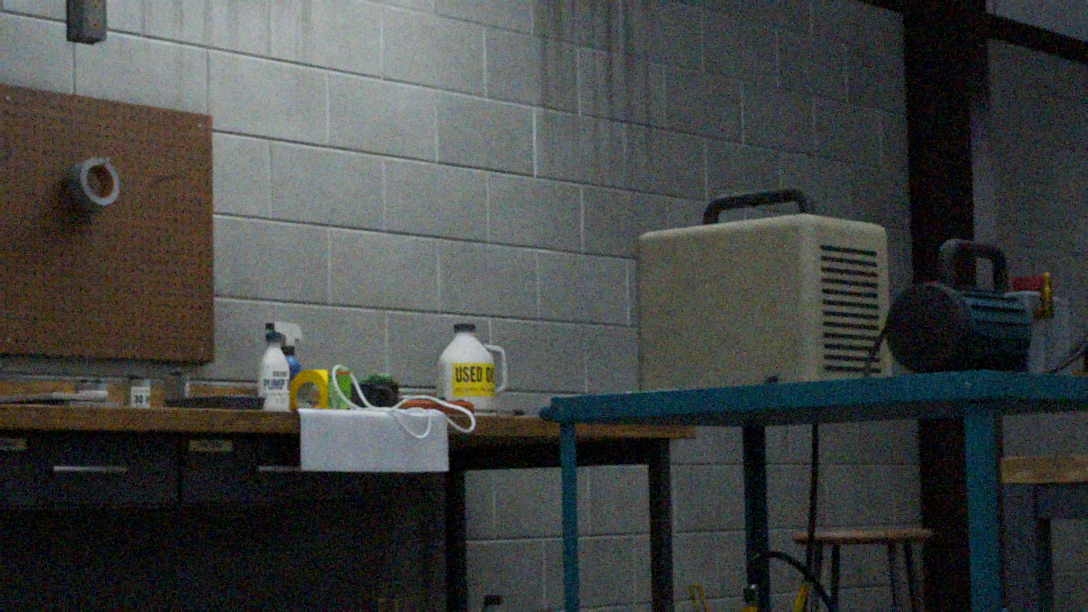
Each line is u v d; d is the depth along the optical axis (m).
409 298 6.127
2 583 5.080
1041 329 3.298
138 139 5.431
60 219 5.241
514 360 6.428
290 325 5.583
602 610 6.640
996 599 2.999
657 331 3.524
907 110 8.104
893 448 7.881
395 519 6.025
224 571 5.569
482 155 6.389
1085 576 8.850
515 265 6.461
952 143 8.056
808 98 7.641
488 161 6.406
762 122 7.429
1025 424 8.584
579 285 6.668
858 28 7.907
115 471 4.311
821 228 3.379
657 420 3.452
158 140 5.477
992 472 3.015
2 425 4.119
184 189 5.527
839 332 3.395
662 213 6.992
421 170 6.198
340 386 5.134
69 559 5.222
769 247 3.396
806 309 3.352
